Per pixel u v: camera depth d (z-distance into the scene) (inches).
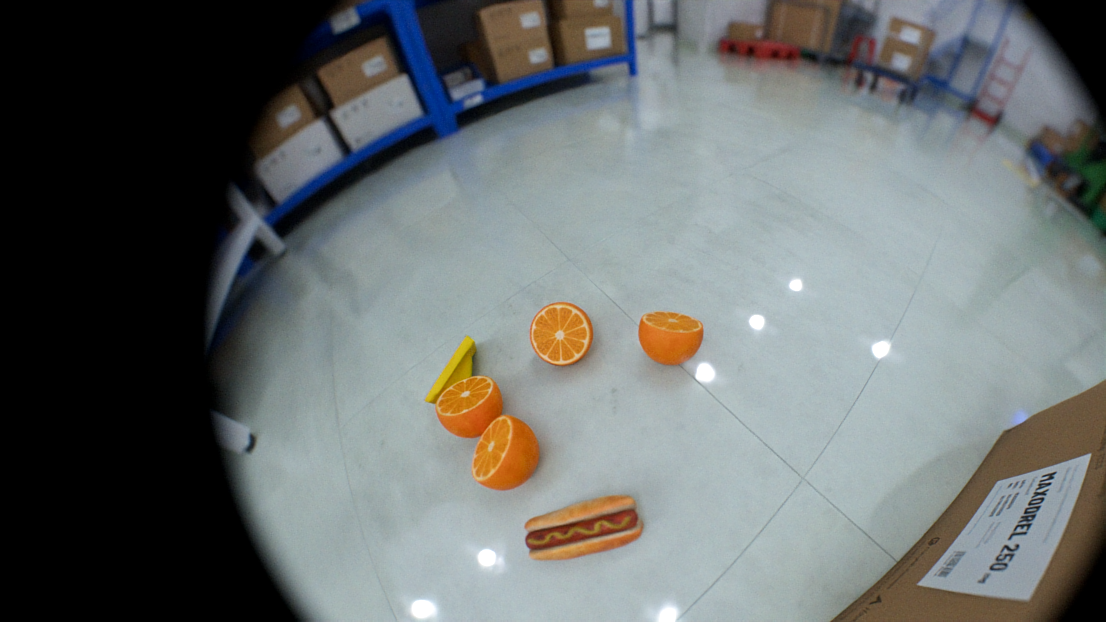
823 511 13.85
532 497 14.03
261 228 22.47
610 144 37.35
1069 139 73.16
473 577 11.34
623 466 15.25
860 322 20.87
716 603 11.50
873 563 12.08
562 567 12.19
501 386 17.55
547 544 11.49
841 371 18.57
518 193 30.41
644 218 27.12
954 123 71.87
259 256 28.59
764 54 90.99
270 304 21.59
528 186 31.22
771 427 16.55
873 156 39.88
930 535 11.88
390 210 30.73
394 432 15.22
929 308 21.94
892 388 17.83
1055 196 49.83
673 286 22.36
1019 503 8.13
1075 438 7.75
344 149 35.21
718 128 41.39
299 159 26.73
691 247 24.86
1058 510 5.82
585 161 34.37
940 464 14.78
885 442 15.82
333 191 38.46
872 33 124.52
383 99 32.76
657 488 14.66
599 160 34.42
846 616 10.17
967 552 8.37
